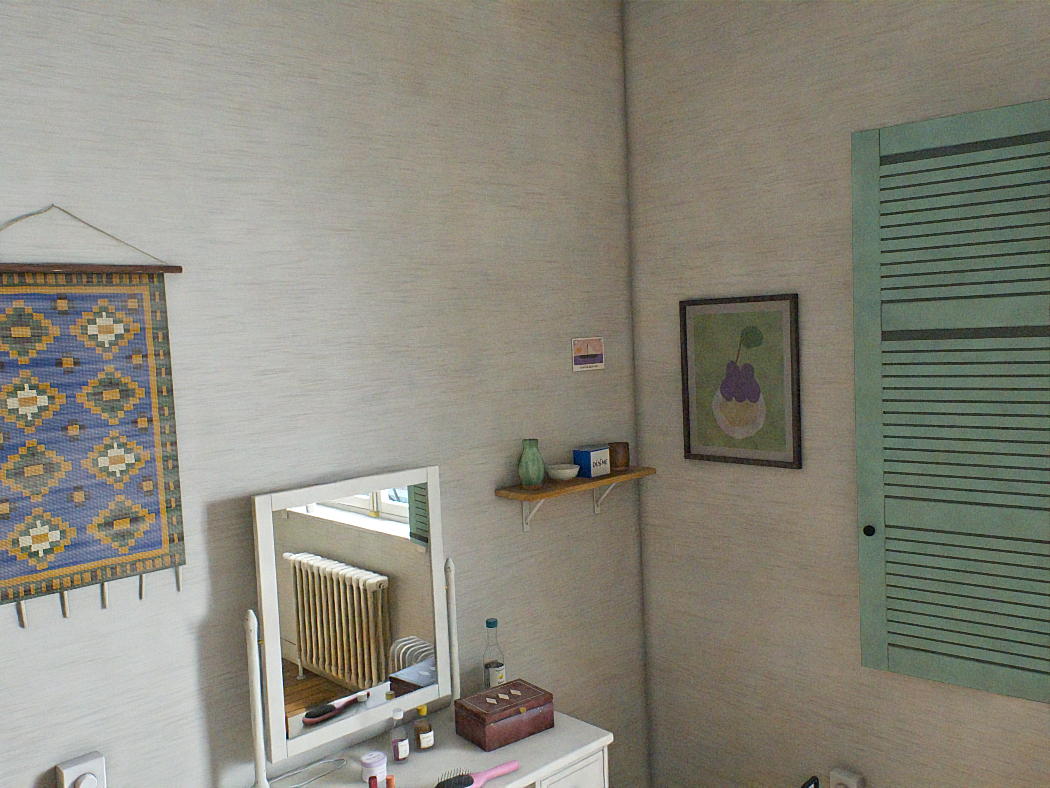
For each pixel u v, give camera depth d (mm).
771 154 2708
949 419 2281
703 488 2992
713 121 2844
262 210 2221
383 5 2438
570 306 2941
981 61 2273
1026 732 2336
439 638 2494
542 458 2875
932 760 2518
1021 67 2211
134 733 2053
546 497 2666
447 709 2620
